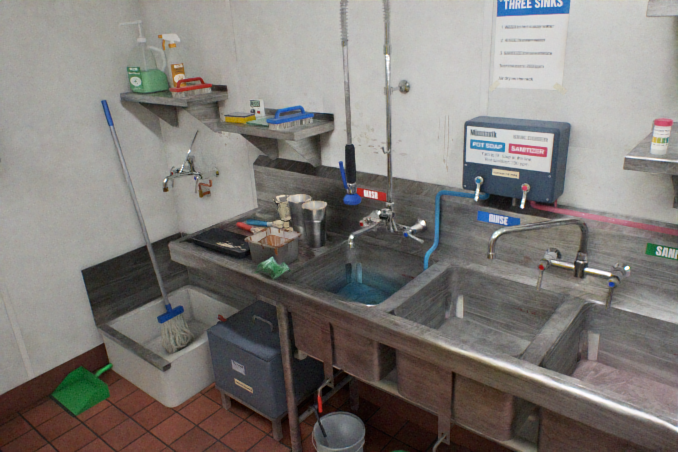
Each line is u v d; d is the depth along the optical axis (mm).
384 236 2141
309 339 1929
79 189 2704
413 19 1817
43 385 2750
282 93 2316
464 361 1433
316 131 2106
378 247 2114
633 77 1462
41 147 2523
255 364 2274
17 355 2626
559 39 1547
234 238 2276
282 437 2410
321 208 2085
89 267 2798
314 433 2165
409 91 1917
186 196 3055
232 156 2674
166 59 2758
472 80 1754
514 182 1651
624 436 1210
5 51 2330
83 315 2854
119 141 2819
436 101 1862
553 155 1549
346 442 2298
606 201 1611
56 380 2800
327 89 2151
